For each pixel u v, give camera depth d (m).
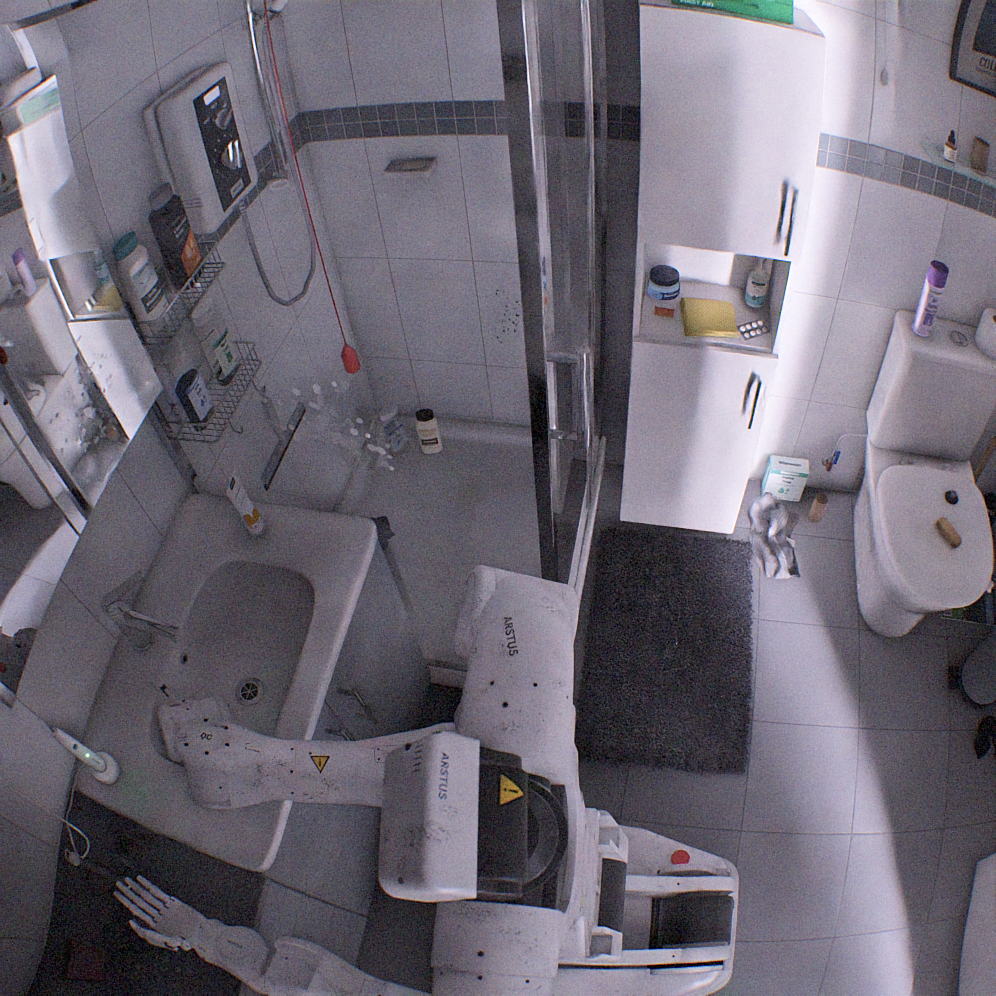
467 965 0.472
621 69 1.456
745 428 1.912
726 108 1.225
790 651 2.088
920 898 1.536
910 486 1.856
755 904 1.643
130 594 1.338
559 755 0.593
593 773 1.925
